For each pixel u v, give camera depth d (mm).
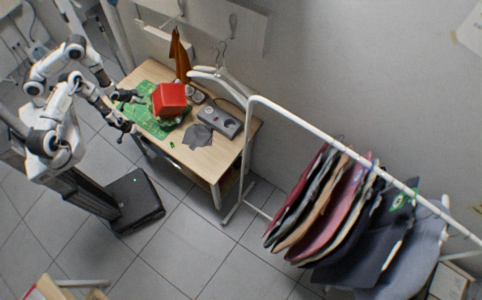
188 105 1580
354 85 929
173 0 1070
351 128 1123
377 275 794
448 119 747
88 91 947
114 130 2453
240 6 894
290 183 2018
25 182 2155
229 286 1883
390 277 886
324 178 1147
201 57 1407
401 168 1095
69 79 838
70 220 2033
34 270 1798
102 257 1918
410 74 734
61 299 1044
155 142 1463
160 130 1495
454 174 892
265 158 1942
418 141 914
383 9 631
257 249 2021
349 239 863
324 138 759
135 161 2316
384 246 842
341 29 778
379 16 657
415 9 567
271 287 1888
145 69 1712
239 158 2069
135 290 1824
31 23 2711
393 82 802
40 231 1960
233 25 998
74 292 1762
